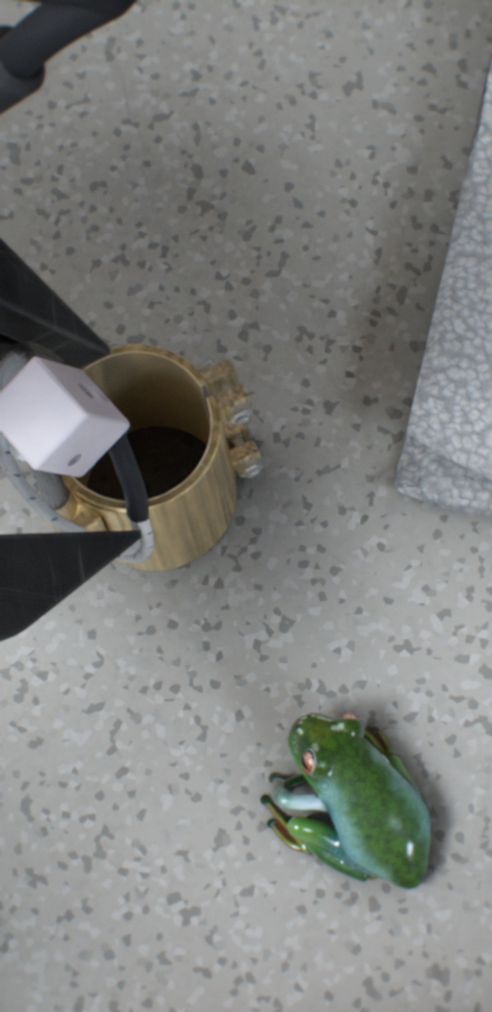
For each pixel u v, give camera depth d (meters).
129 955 0.488
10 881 0.494
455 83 0.547
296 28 0.554
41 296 0.404
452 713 0.499
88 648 0.510
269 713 0.502
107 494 0.520
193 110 0.549
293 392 0.525
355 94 0.548
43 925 0.491
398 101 0.546
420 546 0.511
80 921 0.491
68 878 0.494
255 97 0.549
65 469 0.374
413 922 0.486
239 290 0.534
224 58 0.553
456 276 0.510
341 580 0.510
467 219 0.515
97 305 0.535
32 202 0.545
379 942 0.485
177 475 0.521
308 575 0.511
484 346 0.504
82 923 0.490
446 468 0.507
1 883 0.494
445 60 0.549
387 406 0.522
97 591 0.513
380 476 0.517
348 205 0.539
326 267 0.534
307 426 0.522
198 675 0.506
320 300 0.532
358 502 0.516
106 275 0.537
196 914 0.489
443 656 0.503
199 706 0.504
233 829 0.495
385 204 0.538
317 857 0.487
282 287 0.533
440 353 0.504
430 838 0.482
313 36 0.553
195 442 0.523
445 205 0.537
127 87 0.553
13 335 0.408
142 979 0.486
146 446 0.523
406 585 0.509
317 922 0.487
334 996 0.482
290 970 0.484
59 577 0.384
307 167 0.542
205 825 0.495
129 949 0.488
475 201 0.516
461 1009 0.479
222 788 0.498
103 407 0.374
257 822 0.495
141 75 0.553
